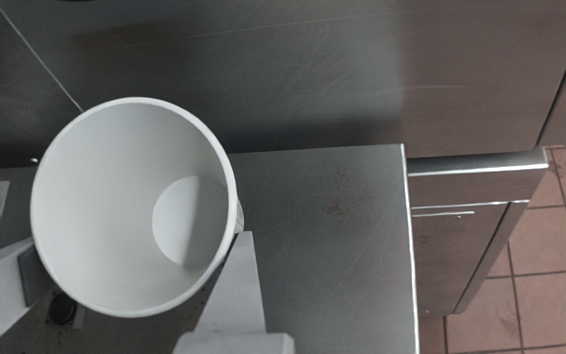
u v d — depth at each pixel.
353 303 0.354
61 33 0.351
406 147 0.468
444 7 0.316
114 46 0.364
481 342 1.108
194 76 0.392
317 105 0.419
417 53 0.356
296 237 0.393
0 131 0.475
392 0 0.314
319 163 0.428
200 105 0.426
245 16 0.334
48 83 0.403
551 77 0.366
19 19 0.338
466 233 0.646
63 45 0.363
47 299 0.403
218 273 0.389
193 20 0.339
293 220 0.402
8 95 0.420
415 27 0.334
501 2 0.306
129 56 0.373
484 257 0.734
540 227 1.235
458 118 0.423
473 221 0.611
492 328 1.121
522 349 1.076
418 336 0.332
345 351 0.335
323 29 0.342
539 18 0.314
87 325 0.383
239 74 0.388
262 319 0.105
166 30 0.348
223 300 0.116
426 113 0.420
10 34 0.350
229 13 0.332
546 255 1.190
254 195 0.423
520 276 1.178
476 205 0.572
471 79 0.377
